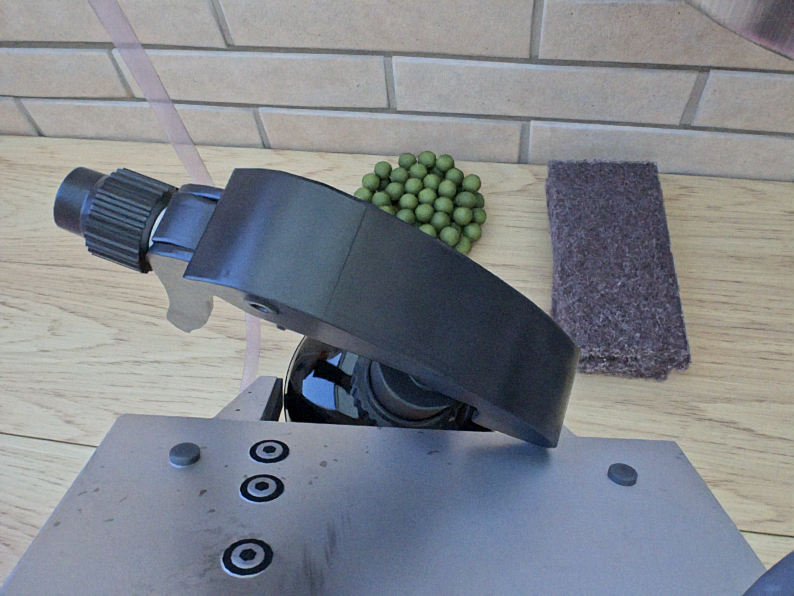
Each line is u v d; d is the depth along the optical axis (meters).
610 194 0.538
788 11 0.204
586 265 0.504
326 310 0.105
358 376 0.177
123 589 0.100
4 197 0.653
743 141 0.567
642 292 0.488
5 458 0.509
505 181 0.615
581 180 0.547
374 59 0.551
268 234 0.106
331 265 0.106
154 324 0.562
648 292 0.487
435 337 0.113
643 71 0.521
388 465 0.135
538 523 0.122
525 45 0.516
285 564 0.107
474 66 0.541
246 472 0.129
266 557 0.108
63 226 0.124
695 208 0.583
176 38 0.560
